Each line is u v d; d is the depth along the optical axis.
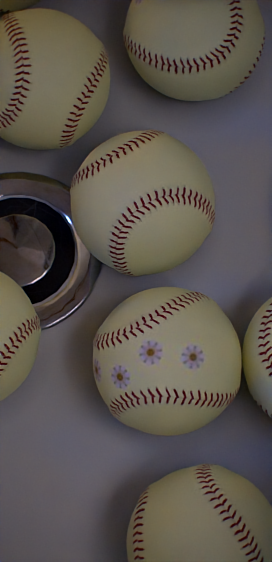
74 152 0.788
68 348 0.756
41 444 0.741
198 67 0.742
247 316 0.762
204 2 0.736
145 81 0.774
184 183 0.711
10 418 0.744
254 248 0.773
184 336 0.683
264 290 0.766
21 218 0.773
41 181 0.781
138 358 0.682
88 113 0.744
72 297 0.762
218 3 0.737
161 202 0.704
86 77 0.734
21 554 0.724
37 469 0.737
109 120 0.794
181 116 0.795
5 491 0.733
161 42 0.741
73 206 0.729
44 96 0.727
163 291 0.704
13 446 0.740
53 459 0.738
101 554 0.725
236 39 0.742
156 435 0.743
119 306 0.708
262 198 0.781
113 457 0.739
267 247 0.773
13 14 0.744
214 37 0.737
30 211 0.777
